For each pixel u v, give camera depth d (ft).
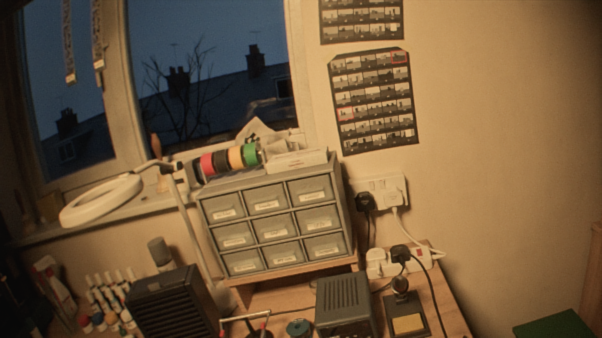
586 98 3.170
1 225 1.286
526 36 2.725
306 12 2.094
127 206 2.029
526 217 3.506
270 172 2.014
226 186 1.875
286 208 2.034
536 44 2.783
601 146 3.468
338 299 1.957
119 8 1.728
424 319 2.122
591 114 3.264
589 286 4.052
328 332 1.790
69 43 1.040
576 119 3.230
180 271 1.636
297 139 2.927
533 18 2.674
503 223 3.439
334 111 2.472
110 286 1.943
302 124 2.923
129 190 1.078
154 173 2.481
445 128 2.841
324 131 2.510
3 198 1.296
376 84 2.501
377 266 2.499
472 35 2.582
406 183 2.925
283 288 2.487
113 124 2.140
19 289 1.560
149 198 2.163
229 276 2.037
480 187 3.184
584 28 2.855
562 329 3.901
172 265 2.162
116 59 1.897
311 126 2.926
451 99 2.754
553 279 4.033
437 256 2.786
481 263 3.554
